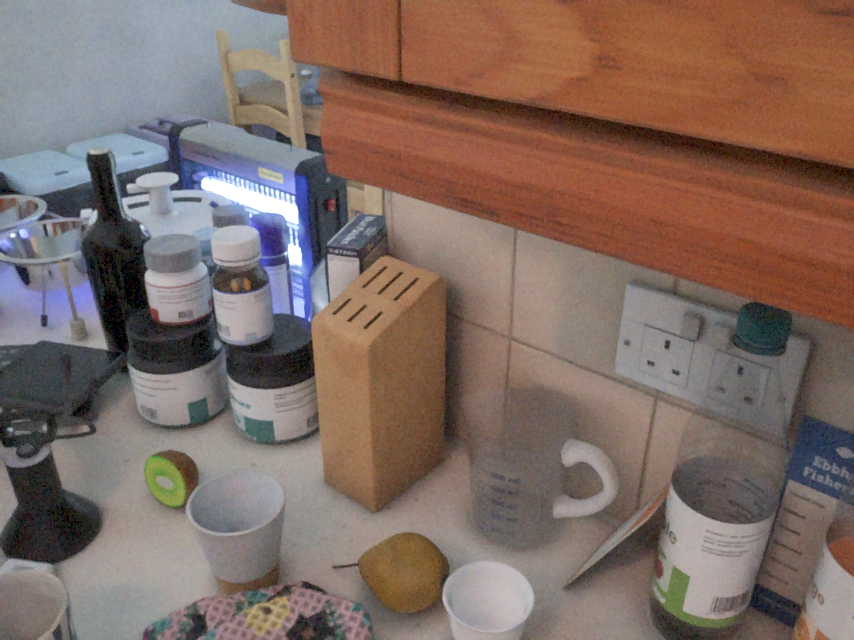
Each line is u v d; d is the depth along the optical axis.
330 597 0.611
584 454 0.665
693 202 0.249
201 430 0.873
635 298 0.627
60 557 0.696
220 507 0.671
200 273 0.844
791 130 0.203
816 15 0.189
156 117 3.151
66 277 1.013
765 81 0.203
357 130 0.336
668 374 0.633
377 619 0.645
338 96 0.335
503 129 0.285
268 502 0.672
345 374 0.700
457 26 0.260
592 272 0.657
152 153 2.709
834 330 0.540
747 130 0.211
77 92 2.869
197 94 3.262
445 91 0.299
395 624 0.641
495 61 0.256
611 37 0.227
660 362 0.634
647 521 0.718
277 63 2.771
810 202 0.224
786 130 0.204
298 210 1.195
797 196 0.226
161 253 0.813
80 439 0.857
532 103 0.253
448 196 0.317
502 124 0.284
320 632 0.590
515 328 0.737
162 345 0.826
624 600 0.662
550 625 0.640
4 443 0.689
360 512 0.758
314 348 0.717
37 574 0.559
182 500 0.749
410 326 0.702
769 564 0.632
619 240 0.272
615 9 0.223
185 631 0.617
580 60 0.236
